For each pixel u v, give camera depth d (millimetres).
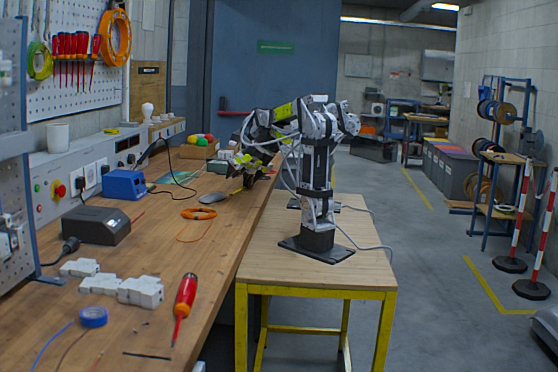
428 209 4767
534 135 3521
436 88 9290
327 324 2475
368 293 1166
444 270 3243
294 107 1331
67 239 1087
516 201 4025
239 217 1457
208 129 3772
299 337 2333
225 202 1607
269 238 1448
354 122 1696
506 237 3983
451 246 3727
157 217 1404
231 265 1101
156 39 2380
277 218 1646
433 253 3563
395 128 9093
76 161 1430
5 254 694
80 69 1591
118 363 681
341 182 5732
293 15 3504
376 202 4932
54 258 1040
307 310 2620
